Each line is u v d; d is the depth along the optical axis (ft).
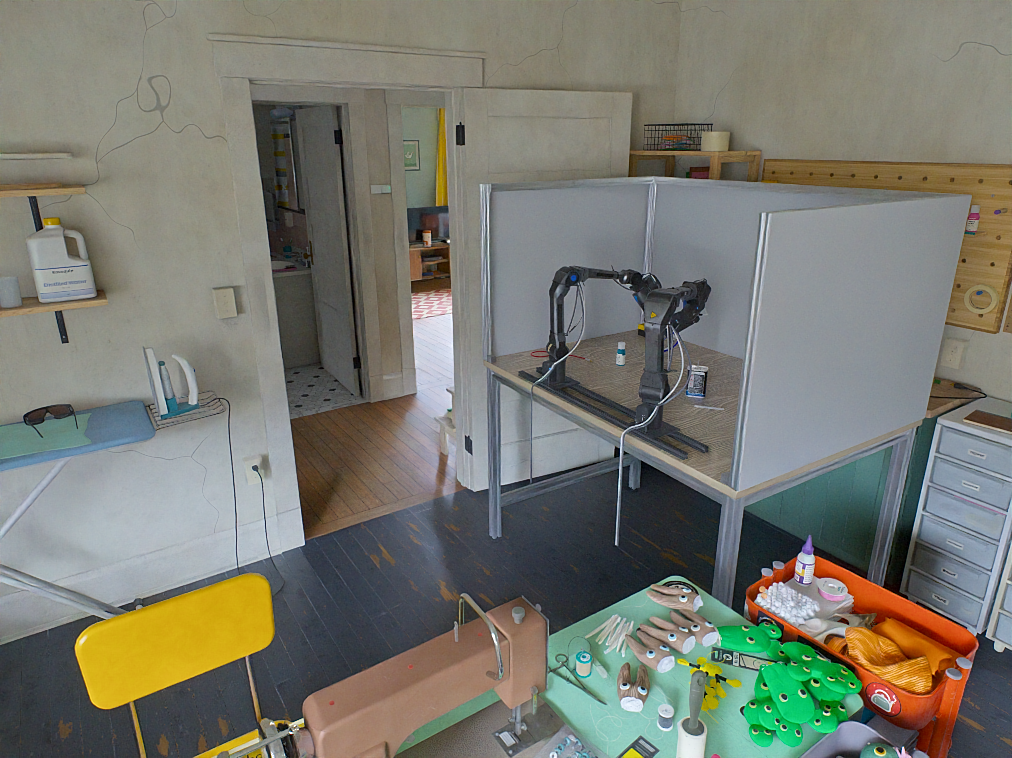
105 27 7.404
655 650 4.709
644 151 11.542
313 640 8.422
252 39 8.117
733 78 11.220
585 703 4.410
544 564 9.899
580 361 9.488
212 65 8.070
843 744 4.225
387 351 15.983
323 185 15.695
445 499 11.705
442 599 9.160
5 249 7.435
